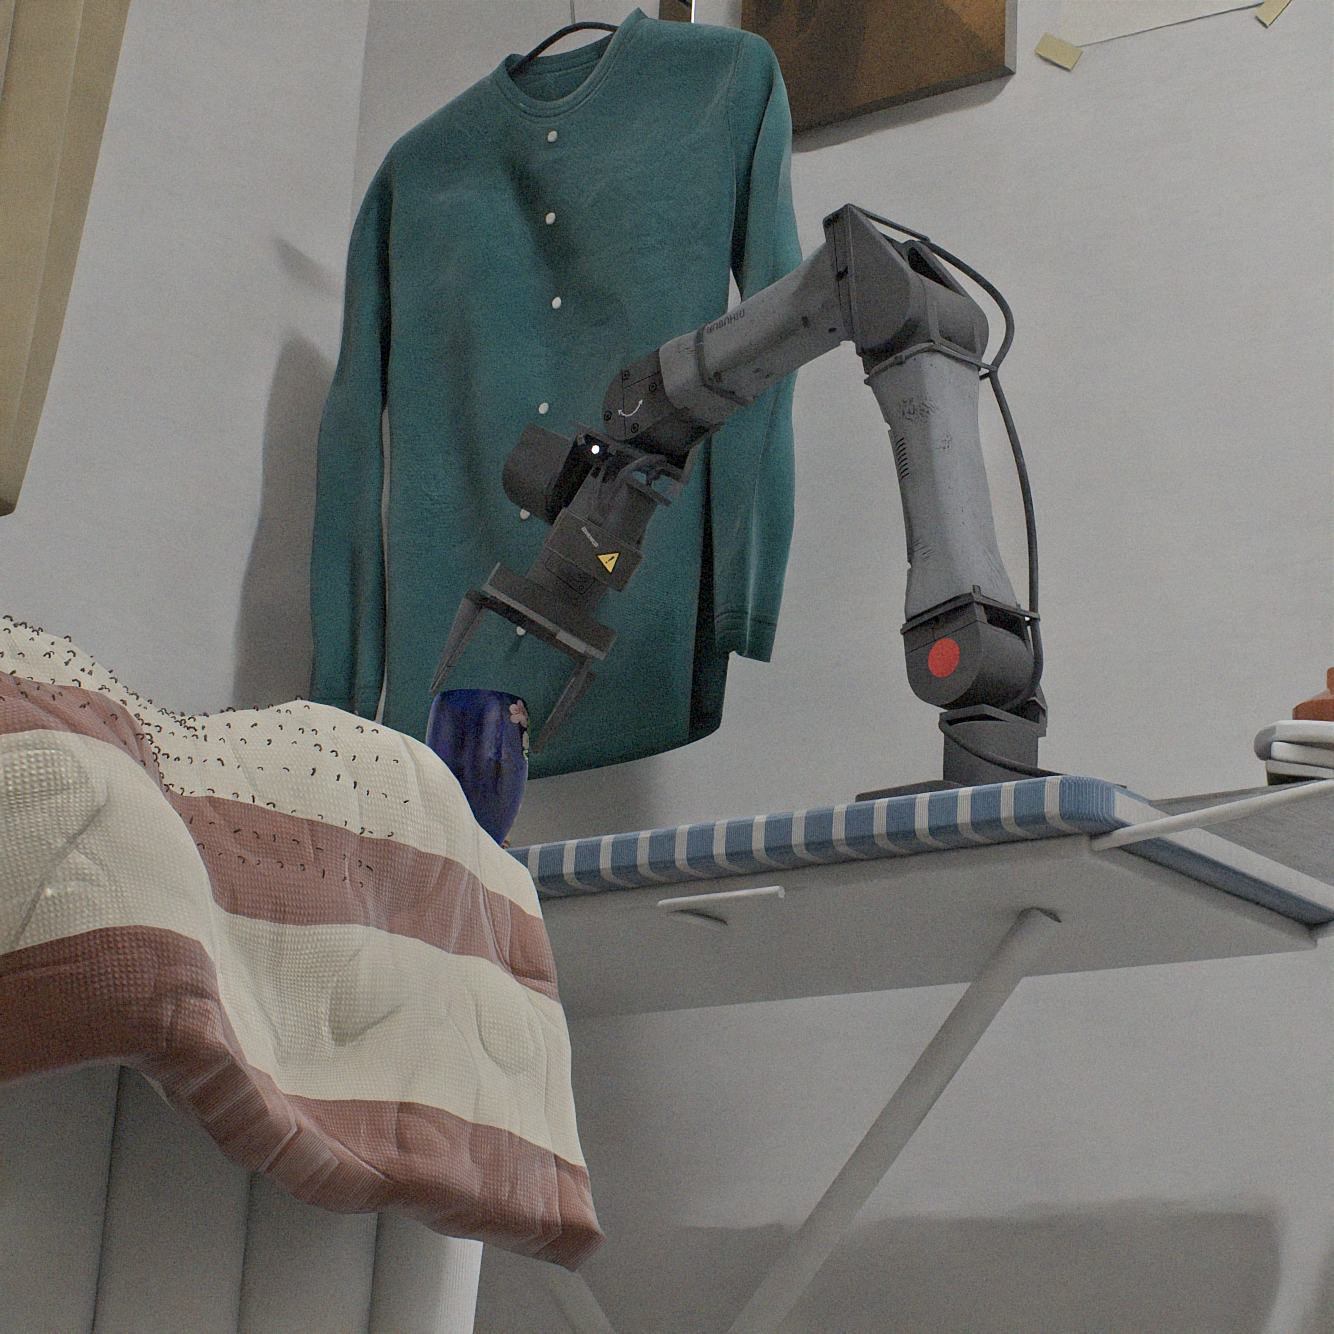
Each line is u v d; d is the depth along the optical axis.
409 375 2.736
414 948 0.904
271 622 2.892
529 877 0.978
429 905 0.916
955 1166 2.386
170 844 0.781
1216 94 2.531
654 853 2.053
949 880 1.980
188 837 0.794
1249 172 2.492
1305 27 2.501
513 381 2.666
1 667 0.797
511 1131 0.903
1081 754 2.427
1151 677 2.411
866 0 2.744
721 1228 2.489
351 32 3.109
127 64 2.853
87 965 0.744
